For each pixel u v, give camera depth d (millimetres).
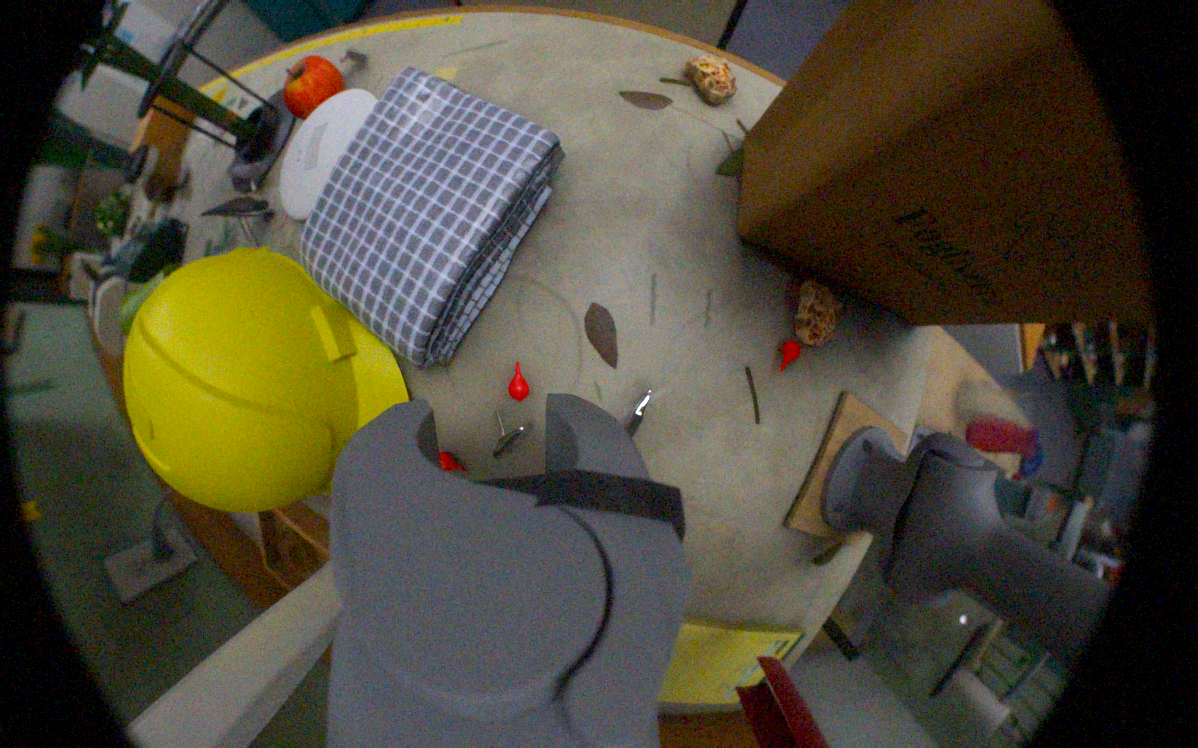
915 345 218
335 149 185
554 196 222
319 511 242
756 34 1026
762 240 205
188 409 81
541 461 232
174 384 75
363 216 160
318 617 104
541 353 228
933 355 313
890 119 62
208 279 104
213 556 182
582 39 214
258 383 121
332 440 179
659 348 226
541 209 223
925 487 120
